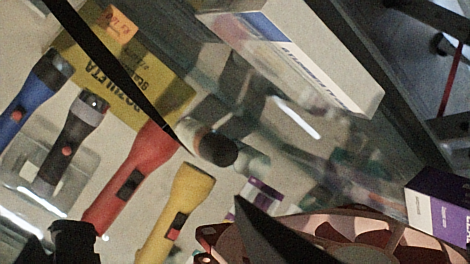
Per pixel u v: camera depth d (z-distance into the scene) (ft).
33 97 1.158
